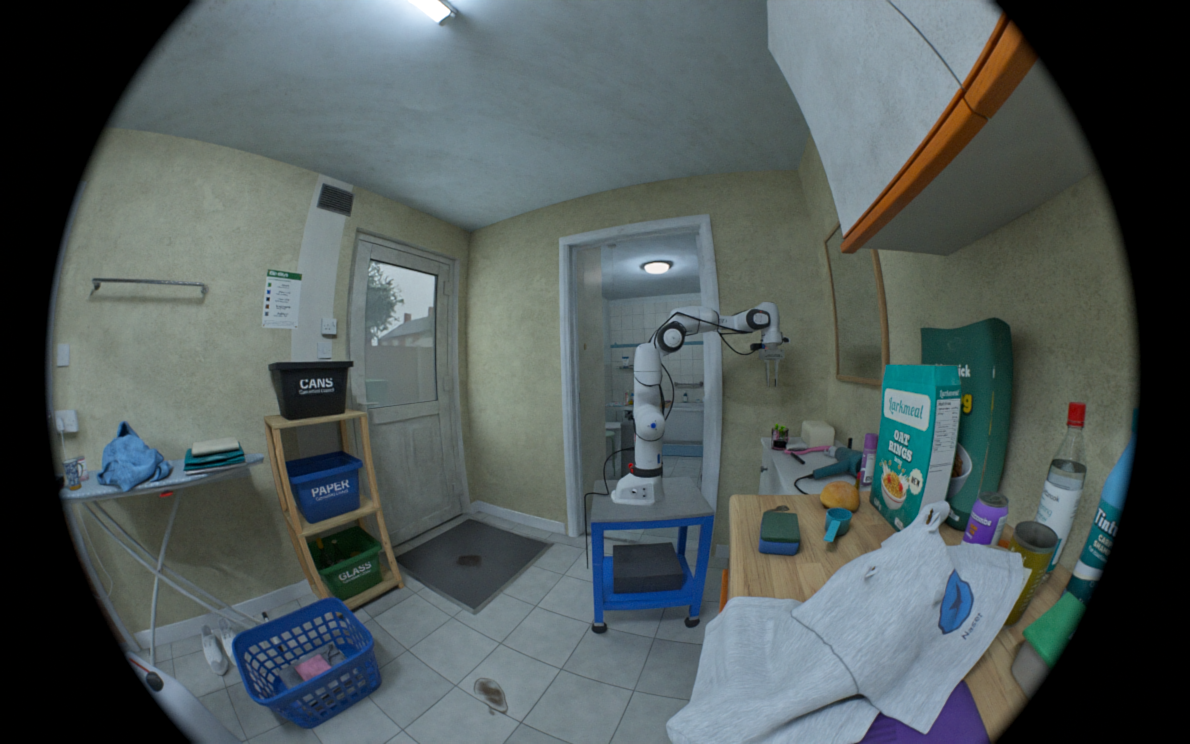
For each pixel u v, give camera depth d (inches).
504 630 41.04
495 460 87.21
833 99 12.26
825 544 13.94
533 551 68.99
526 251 80.47
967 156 4.14
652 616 45.03
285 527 35.55
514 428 83.70
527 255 80.35
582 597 51.83
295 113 22.19
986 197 5.33
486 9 18.06
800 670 4.80
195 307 21.06
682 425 168.59
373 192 55.28
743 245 58.56
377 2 11.13
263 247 33.00
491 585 53.92
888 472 14.89
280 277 37.80
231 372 29.19
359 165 43.66
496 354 85.37
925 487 10.28
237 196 24.39
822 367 52.97
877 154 10.28
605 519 40.29
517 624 43.01
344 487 42.20
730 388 61.27
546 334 78.50
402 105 31.92
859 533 13.74
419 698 22.20
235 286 28.71
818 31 8.54
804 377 54.70
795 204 52.75
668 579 42.65
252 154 23.97
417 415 75.28
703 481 68.62
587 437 93.50
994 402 7.62
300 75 15.76
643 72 31.76
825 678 3.82
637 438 45.56
